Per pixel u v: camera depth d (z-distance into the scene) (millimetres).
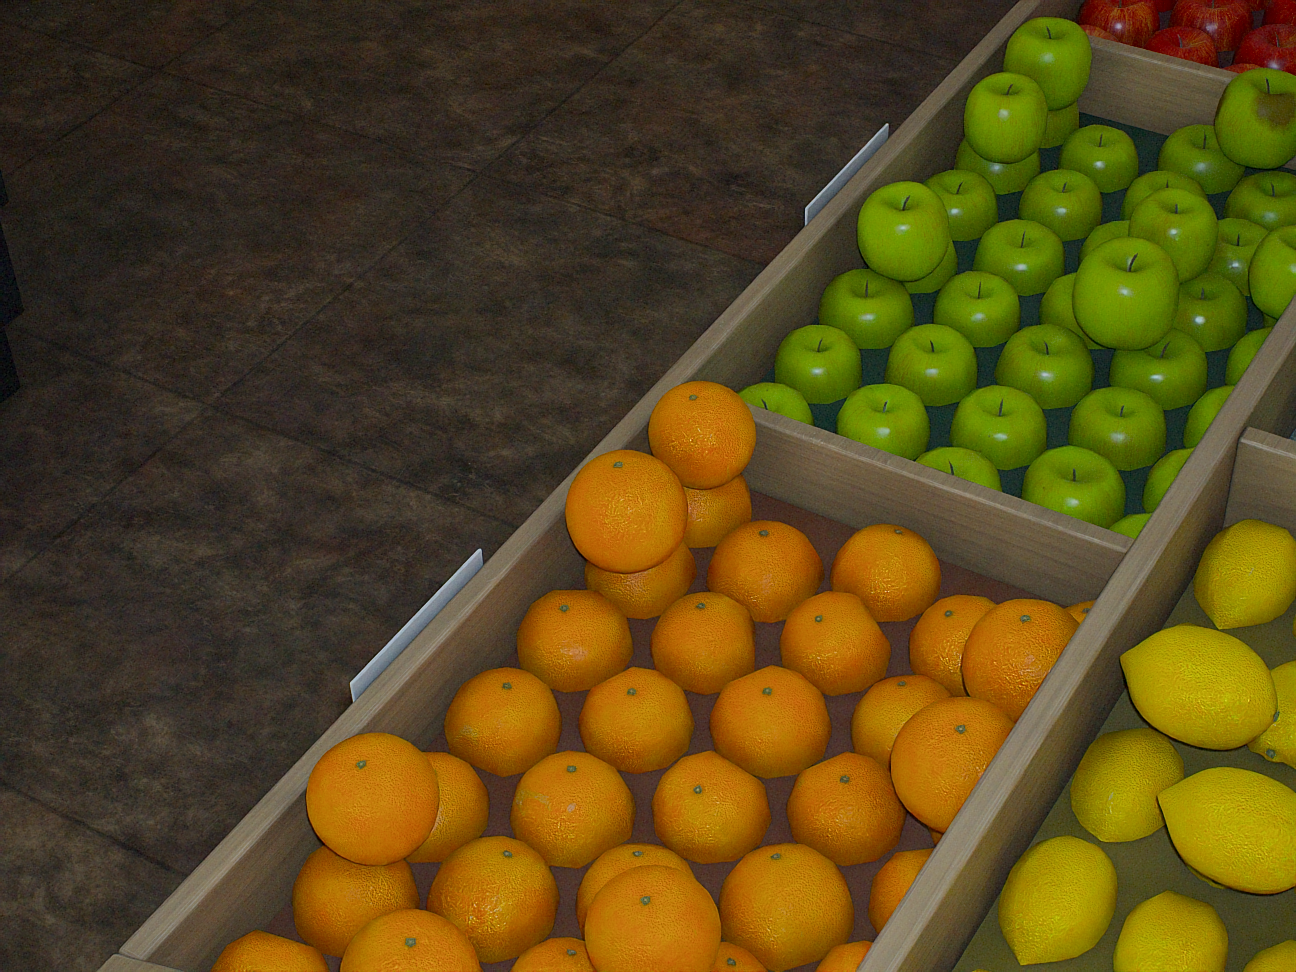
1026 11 1992
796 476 1597
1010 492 1620
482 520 2715
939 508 1541
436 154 3328
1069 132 1957
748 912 1302
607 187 3248
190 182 3292
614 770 1392
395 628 2580
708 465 1521
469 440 2829
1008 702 1342
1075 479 1595
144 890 2305
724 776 1367
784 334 1745
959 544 1551
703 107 3402
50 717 2492
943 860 1124
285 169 3310
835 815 1350
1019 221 1818
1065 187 1863
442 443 2826
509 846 1336
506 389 2904
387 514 2729
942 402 1694
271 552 2684
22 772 2432
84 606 2624
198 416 2882
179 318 3042
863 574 1516
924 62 3480
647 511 1450
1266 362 1415
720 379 1667
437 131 3375
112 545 2702
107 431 2865
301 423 2865
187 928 1272
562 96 3439
